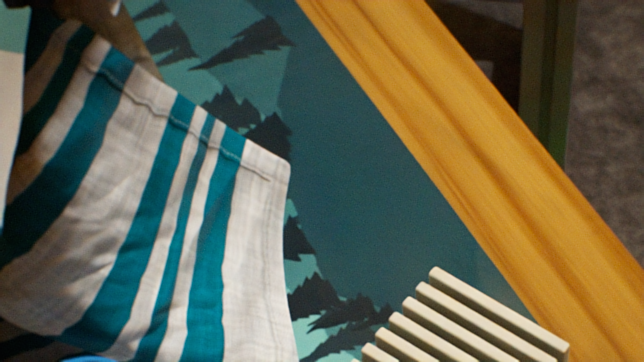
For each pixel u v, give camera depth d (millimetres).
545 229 651
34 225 532
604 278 638
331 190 664
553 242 648
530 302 633
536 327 595
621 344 621
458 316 601
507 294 633
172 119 563
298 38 709
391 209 658
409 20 714
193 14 718
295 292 638
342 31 712
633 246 1692
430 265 642
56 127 512
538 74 1282
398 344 593
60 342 627
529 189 662
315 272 642
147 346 580
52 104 506
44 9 483
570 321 627
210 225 603
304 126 682
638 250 1689
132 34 544
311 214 658
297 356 616
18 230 533
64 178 525
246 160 618
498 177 666
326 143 677
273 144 678
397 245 648
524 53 1264
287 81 696
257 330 610
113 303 566
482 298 603
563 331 625
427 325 602
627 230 1703
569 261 642
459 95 690
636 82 1810
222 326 601
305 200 662
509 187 663
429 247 647
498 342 596
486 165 669
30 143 510
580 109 1792
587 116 1787
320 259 646
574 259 643
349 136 679
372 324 629
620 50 1836
